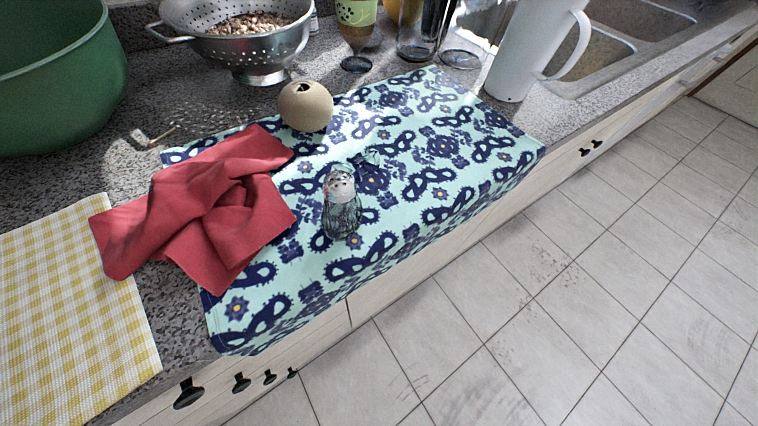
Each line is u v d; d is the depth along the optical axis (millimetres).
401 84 476
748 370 1062
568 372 1015
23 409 194
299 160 355
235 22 444
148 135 363
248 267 267
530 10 359
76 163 328
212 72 459
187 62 472
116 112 385
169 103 404
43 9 355
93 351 217
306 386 935
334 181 240
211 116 394
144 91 417
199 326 234
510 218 1411
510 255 1285
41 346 216
